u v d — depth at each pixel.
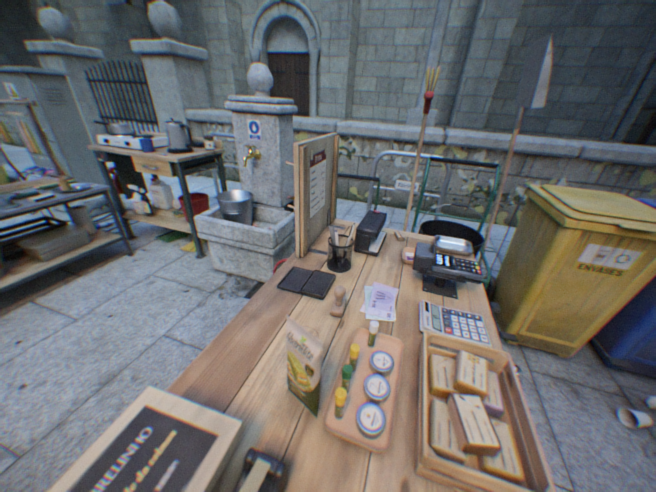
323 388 0.481
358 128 2.999
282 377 0.496
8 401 1.153
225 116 3.462
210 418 0.344
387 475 0.373
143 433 0.324
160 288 1.877
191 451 0.311
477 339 0.584
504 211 2.958
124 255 2.220
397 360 0.542
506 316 1.617
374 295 0.720
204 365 0.508
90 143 2.700
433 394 0.470
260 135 1.810
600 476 1.032
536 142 2.535
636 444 1.142
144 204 2.298
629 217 1.098
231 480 0.358
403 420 0.440
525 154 2.647
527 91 1.175
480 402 0.414
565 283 1.295
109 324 1.565
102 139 2.047
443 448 0.378
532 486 0.354
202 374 0.492
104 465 0.294
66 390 1.211
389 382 0.498
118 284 1.888
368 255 0.912
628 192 2.521
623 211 1.148
